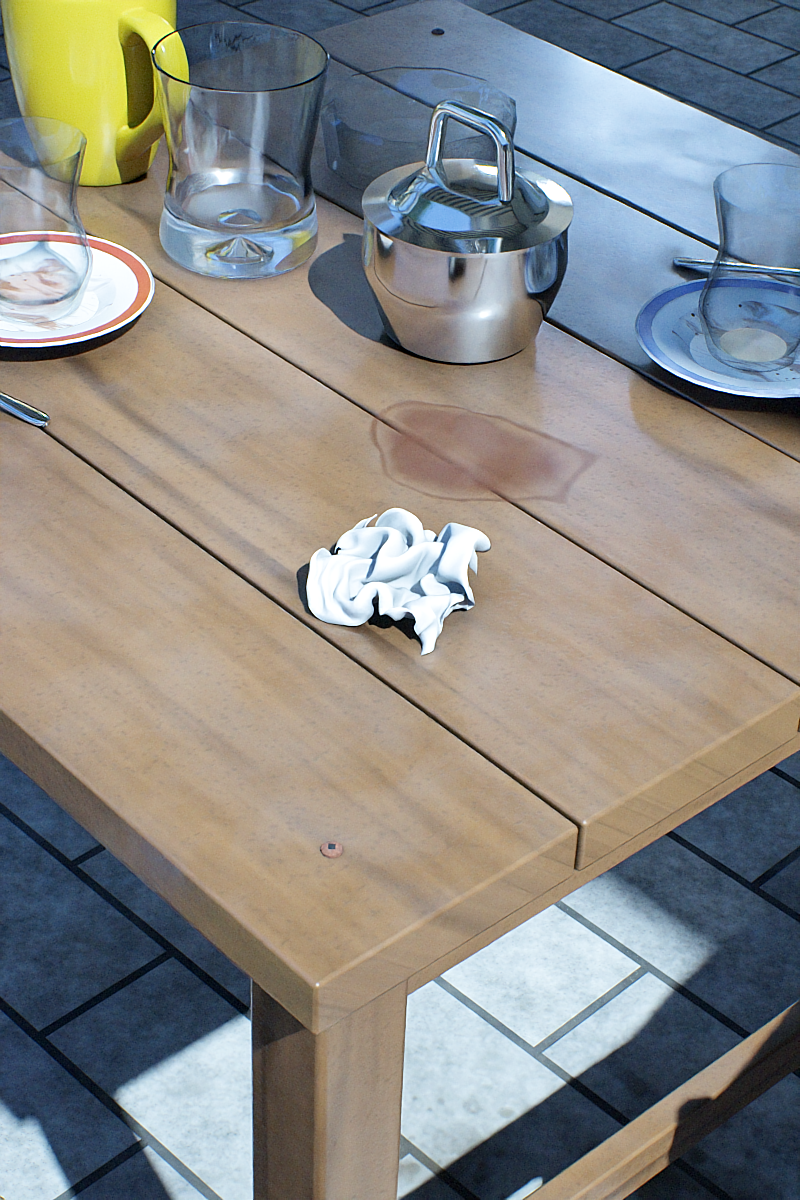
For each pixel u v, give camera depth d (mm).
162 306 1042
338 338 1023
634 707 812
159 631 839
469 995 1291
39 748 787
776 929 1344
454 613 855
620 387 997
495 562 883
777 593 873
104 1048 1248
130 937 1319
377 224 977
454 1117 1217
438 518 907
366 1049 780
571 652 837
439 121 984
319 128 1208
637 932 1338
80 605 850
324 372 998
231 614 849
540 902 839
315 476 929
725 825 1419
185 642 834
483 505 916
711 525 910
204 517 901
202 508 907
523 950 1322
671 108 1246
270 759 781
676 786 792
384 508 911
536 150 1195
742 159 1195
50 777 789
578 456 949
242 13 2490
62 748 782
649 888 1369
